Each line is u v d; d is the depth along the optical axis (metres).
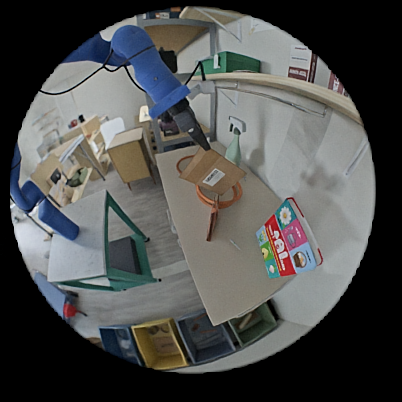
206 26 0.302
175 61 0.522
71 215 0.477
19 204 0.146
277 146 0.420
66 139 1.195
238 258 0.337
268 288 0.258
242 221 0.424
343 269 0.173
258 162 0.564
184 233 0.407
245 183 0.552
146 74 0.161
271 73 0.282
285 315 0.450
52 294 0.464
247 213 0.445
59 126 2.287
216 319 0.219
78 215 0.478
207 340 0.522
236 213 0.449
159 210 1.420
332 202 0.241
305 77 0.131
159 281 0.858
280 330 0.364
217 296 0.265
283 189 0.453
